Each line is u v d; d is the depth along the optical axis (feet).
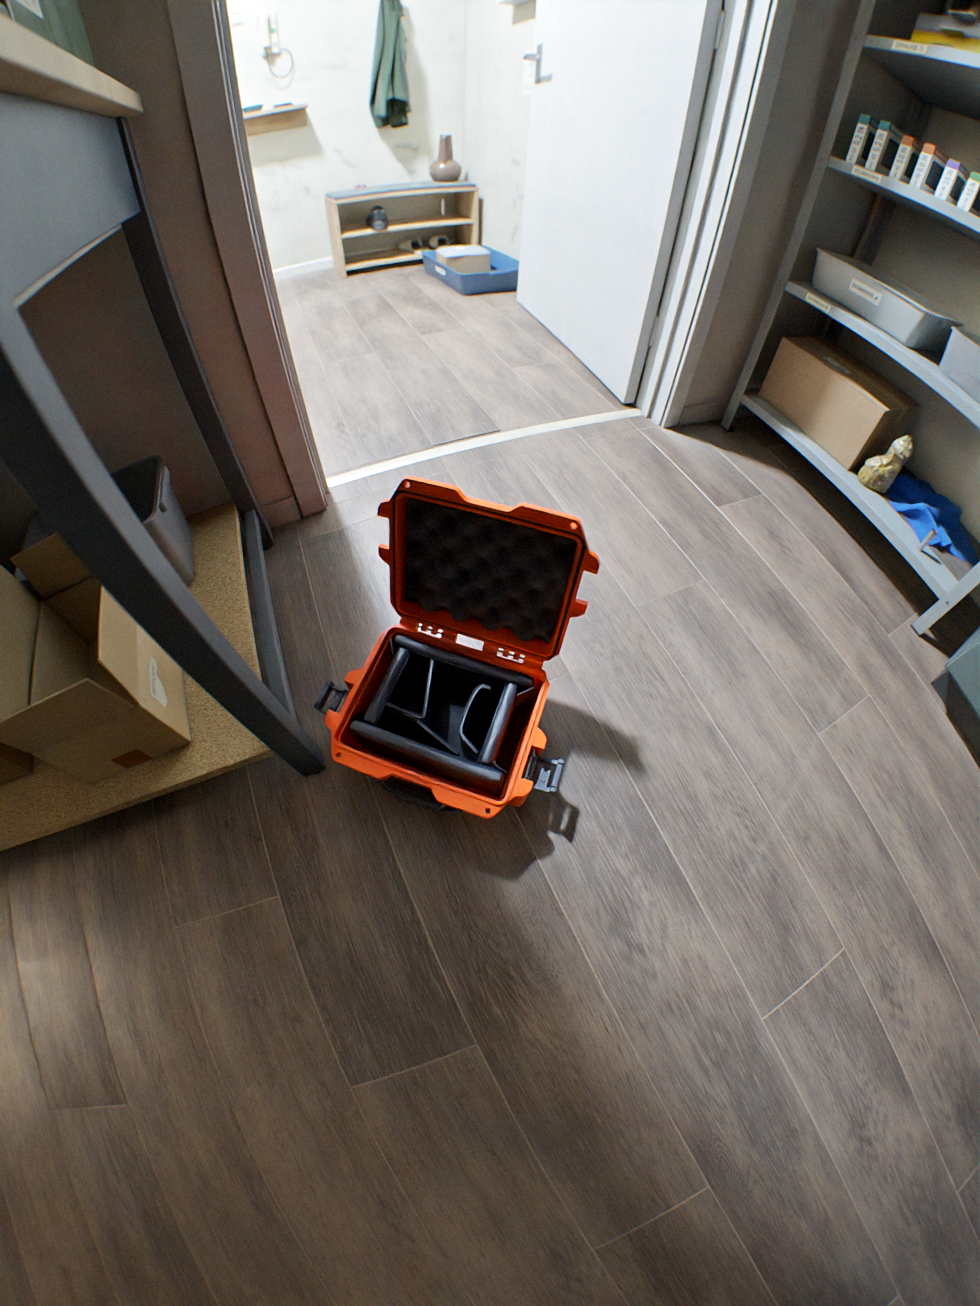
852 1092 1.389
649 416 4.212
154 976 1.657
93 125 0.663
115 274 1.478
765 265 2.914
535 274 5.037
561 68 2.725
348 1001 1.732
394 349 4.853
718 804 2.297
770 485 3.791
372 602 2.906
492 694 2.549
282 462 2.891
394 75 4.211
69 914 1.730
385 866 2.089
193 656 1.222
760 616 2.979
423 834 2.184
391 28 3.523
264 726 1.698
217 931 1.834
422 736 2.345
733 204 2.338
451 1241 1.087
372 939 1.899
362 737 2.145
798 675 2.739
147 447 2.307
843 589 3.169
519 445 3.838
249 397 2.416
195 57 0.839
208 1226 0.958
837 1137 1.258
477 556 2.106
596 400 4.336
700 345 3.420
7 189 0.374
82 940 1.672
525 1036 1.689
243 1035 1.578
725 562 3.227
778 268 2.968
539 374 4.580
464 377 4.480
